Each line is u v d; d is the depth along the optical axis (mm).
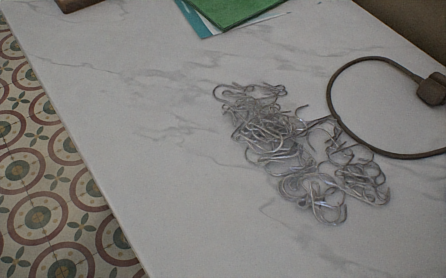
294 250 447
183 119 555
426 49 640
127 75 605
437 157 514
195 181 499
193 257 444
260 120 532
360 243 450
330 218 468
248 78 598
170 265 439
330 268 435
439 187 489
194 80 597
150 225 466
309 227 462
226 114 559
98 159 519
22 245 1288
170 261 441
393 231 458
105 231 1312
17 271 1240
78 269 1242
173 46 640
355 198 482
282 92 581
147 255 446
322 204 472
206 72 606
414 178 497
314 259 441
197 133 541
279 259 441
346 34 651
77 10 694
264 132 533
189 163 514
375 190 485
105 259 1258
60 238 1300
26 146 1510
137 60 623
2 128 1560
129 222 468
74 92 586
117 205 481
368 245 449
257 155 519
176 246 451
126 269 1240
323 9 689
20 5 706
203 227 464
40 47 643
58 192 1396
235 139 525
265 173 504
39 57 630
